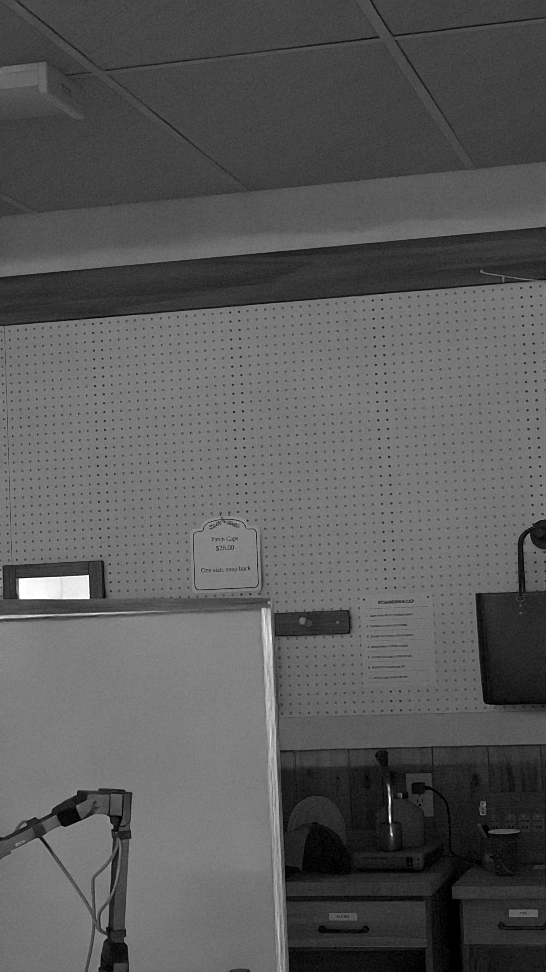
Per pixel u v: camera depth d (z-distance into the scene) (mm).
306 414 5079
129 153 4681
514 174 4972
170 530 5158
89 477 5227
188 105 4264
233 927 3614
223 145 4639
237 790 3627
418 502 5011
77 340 5260
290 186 5116
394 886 4470
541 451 4911
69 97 3991
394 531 4998
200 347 5166
